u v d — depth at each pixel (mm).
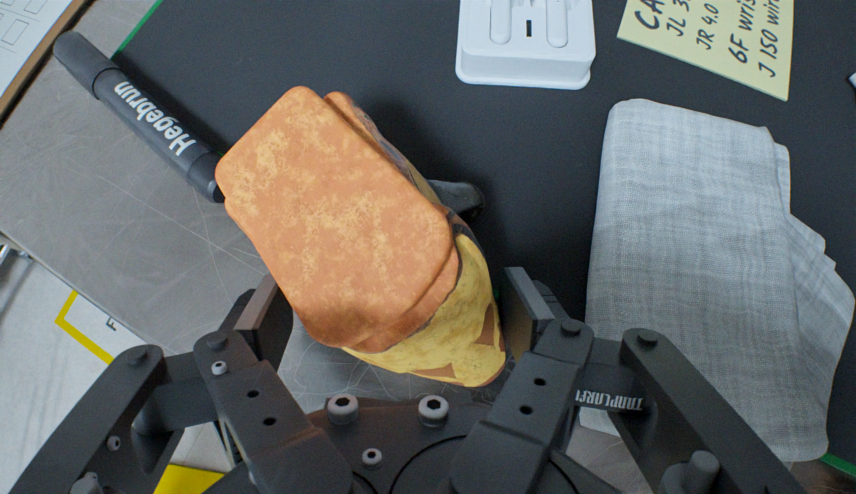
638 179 163
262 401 82
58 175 201
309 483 63
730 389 132
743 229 153
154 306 180
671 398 89
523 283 141
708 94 192
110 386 91
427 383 167
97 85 190
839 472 148
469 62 188
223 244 187
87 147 205
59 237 192
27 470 68
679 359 102
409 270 124
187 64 210
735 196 158
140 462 95
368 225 127
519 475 64
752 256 149
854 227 171
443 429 84
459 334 141
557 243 176
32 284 1159
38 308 1137
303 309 129
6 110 214
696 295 146
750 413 128
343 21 212
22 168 204
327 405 91
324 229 130
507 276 147
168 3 223
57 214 195
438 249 122
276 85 203
